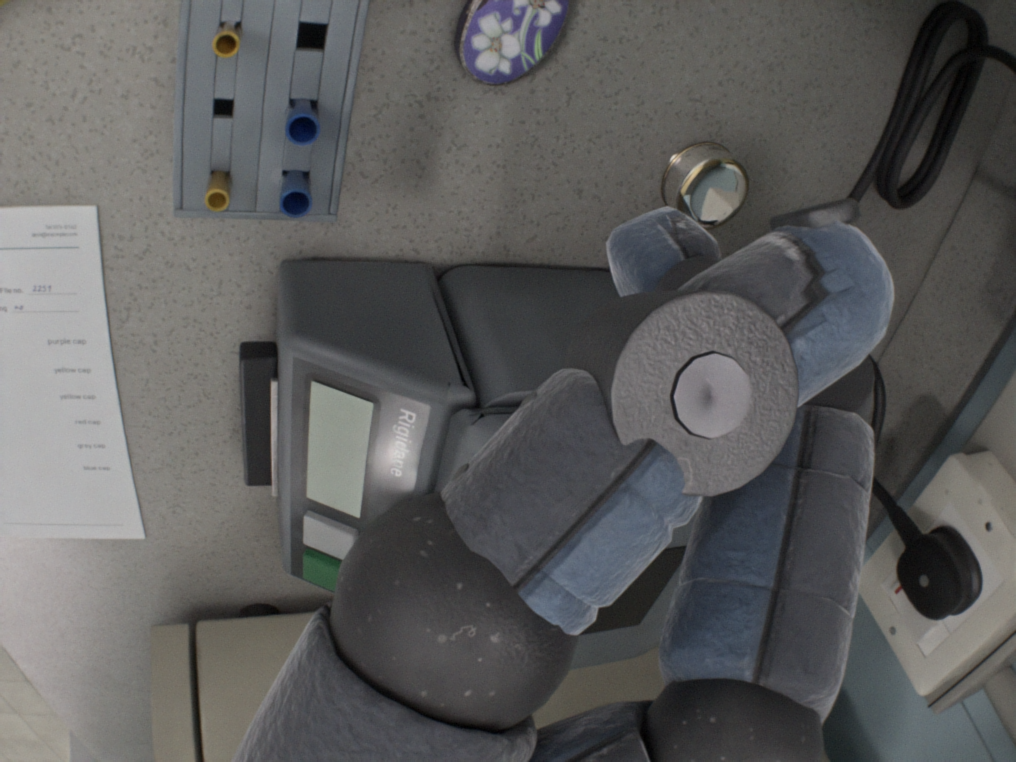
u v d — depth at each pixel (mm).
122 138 230
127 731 536
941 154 324
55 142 221
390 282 278
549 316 285
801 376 60
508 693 56
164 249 265
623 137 289
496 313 278
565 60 259
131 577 394
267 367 284
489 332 268
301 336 243
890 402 439
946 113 315
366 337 249
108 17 199
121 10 199
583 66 263
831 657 57
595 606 61
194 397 319
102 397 301
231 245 274
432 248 302
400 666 54
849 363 63
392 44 238
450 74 252
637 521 57
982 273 359
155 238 261
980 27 273
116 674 466
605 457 57
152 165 241
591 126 282
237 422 336
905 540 326
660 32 260
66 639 422
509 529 57
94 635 426
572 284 308
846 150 323
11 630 401
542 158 287
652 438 57
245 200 197
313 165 196
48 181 230
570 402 59
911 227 372
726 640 61
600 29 254
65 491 331
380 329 254
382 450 259
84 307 268
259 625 415
